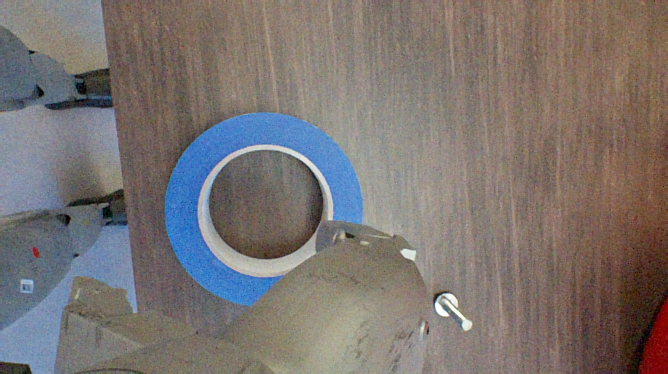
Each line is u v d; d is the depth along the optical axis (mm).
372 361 135
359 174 379
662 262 414
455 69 377
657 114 398
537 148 391
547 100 387
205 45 356
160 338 156
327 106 370
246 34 358
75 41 1098
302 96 367
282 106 367
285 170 373
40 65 786
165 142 361
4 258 549
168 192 330
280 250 379
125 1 348
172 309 376
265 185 372
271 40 361
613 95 392
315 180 376
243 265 350
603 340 417
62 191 1132
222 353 110
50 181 1127
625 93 393
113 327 157
